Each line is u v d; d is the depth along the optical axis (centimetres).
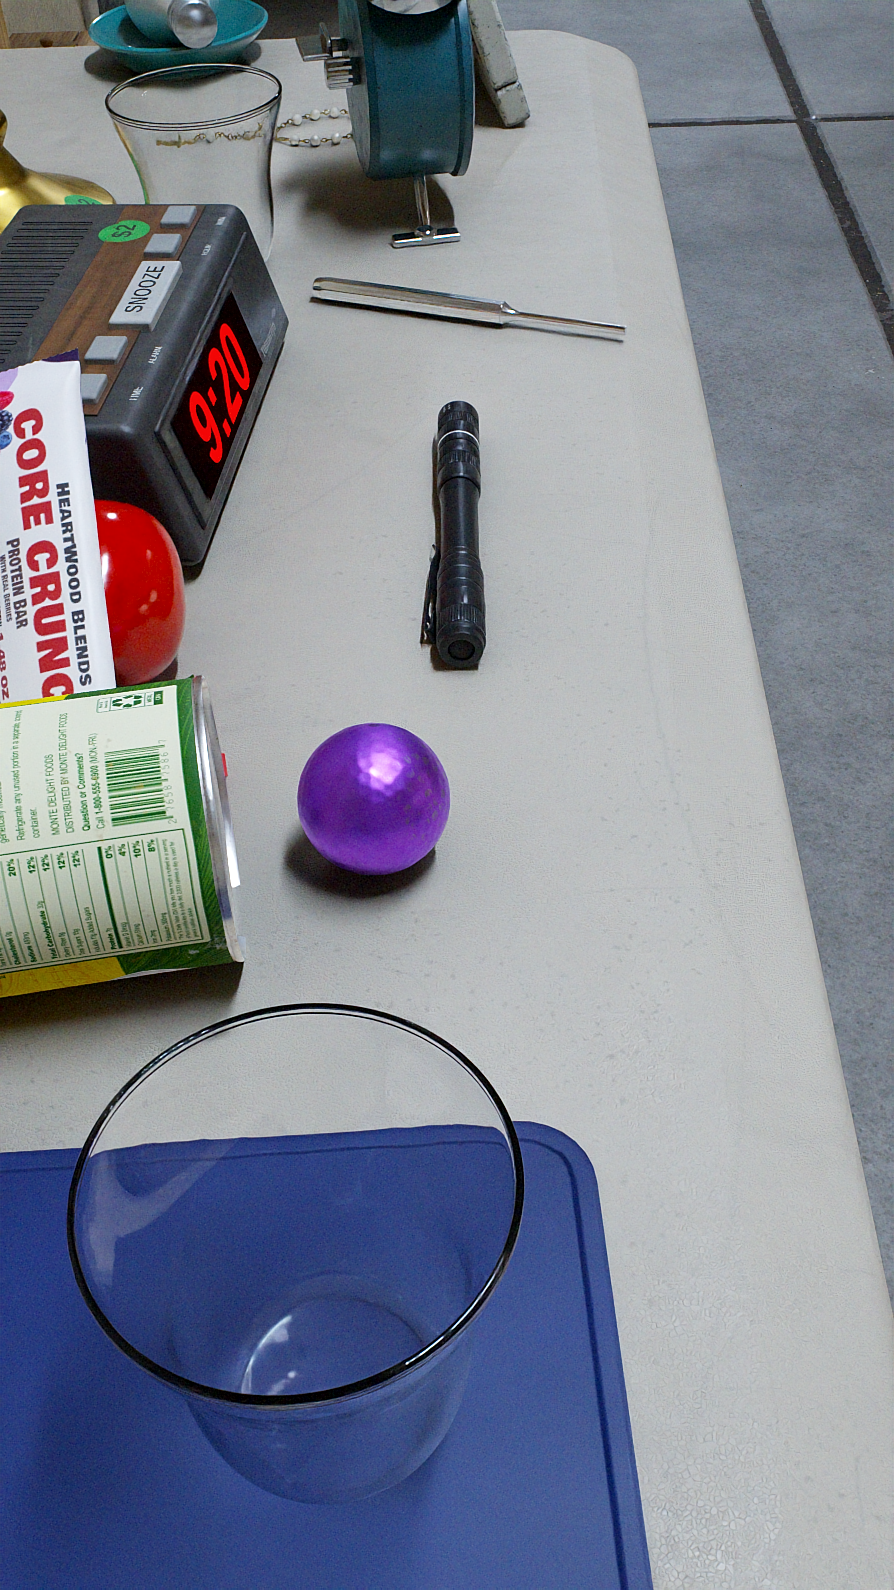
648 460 58.7
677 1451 30.6
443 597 49.9
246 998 39.7
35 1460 30.9
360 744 40.4
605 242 73.1
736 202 258.5
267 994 39.7
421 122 69.7
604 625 50.8
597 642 50.2
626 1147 35.9
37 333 54.7
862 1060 127.3
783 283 235.1
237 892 42.5
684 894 41.7
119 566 45.9
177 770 35.9
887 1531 30.2
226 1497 30.2
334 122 86.5
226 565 54.3
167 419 51.7
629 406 61.5
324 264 72.6
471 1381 31.7
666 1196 34.9
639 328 67.3
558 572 53.2
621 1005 39.0
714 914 41.4
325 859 43.3
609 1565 28.9
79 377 45.7
